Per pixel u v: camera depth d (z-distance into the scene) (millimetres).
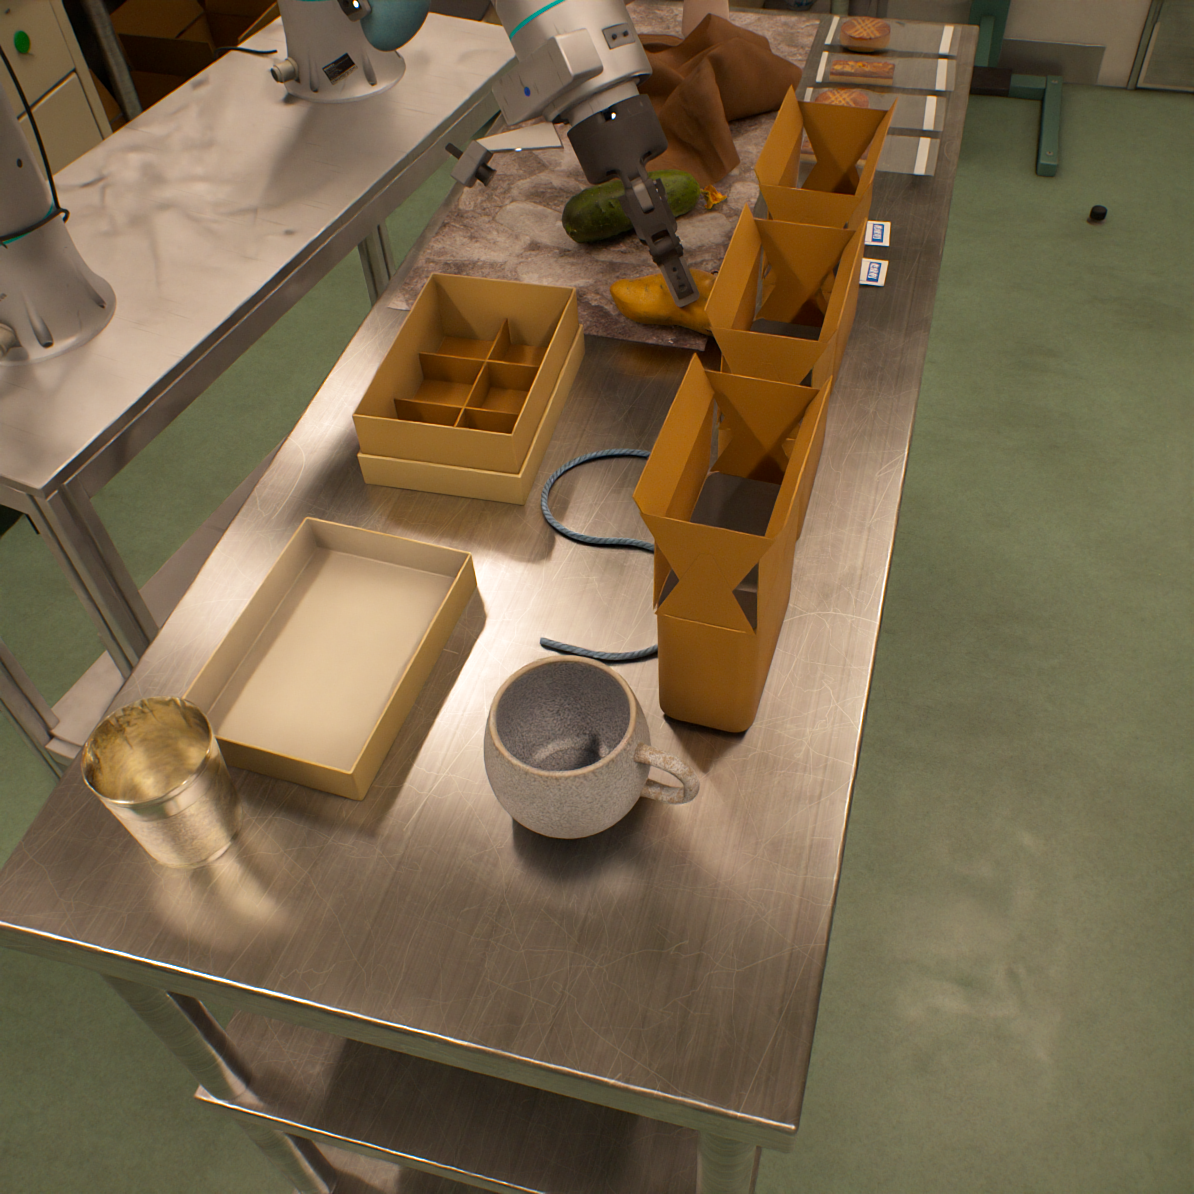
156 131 1489
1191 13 2846
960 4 2974
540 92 956
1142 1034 1482
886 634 1905
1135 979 1527
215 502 2155
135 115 2213
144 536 2105
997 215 2667
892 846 1661
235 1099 981
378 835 741
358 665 825
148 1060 1503
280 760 748
